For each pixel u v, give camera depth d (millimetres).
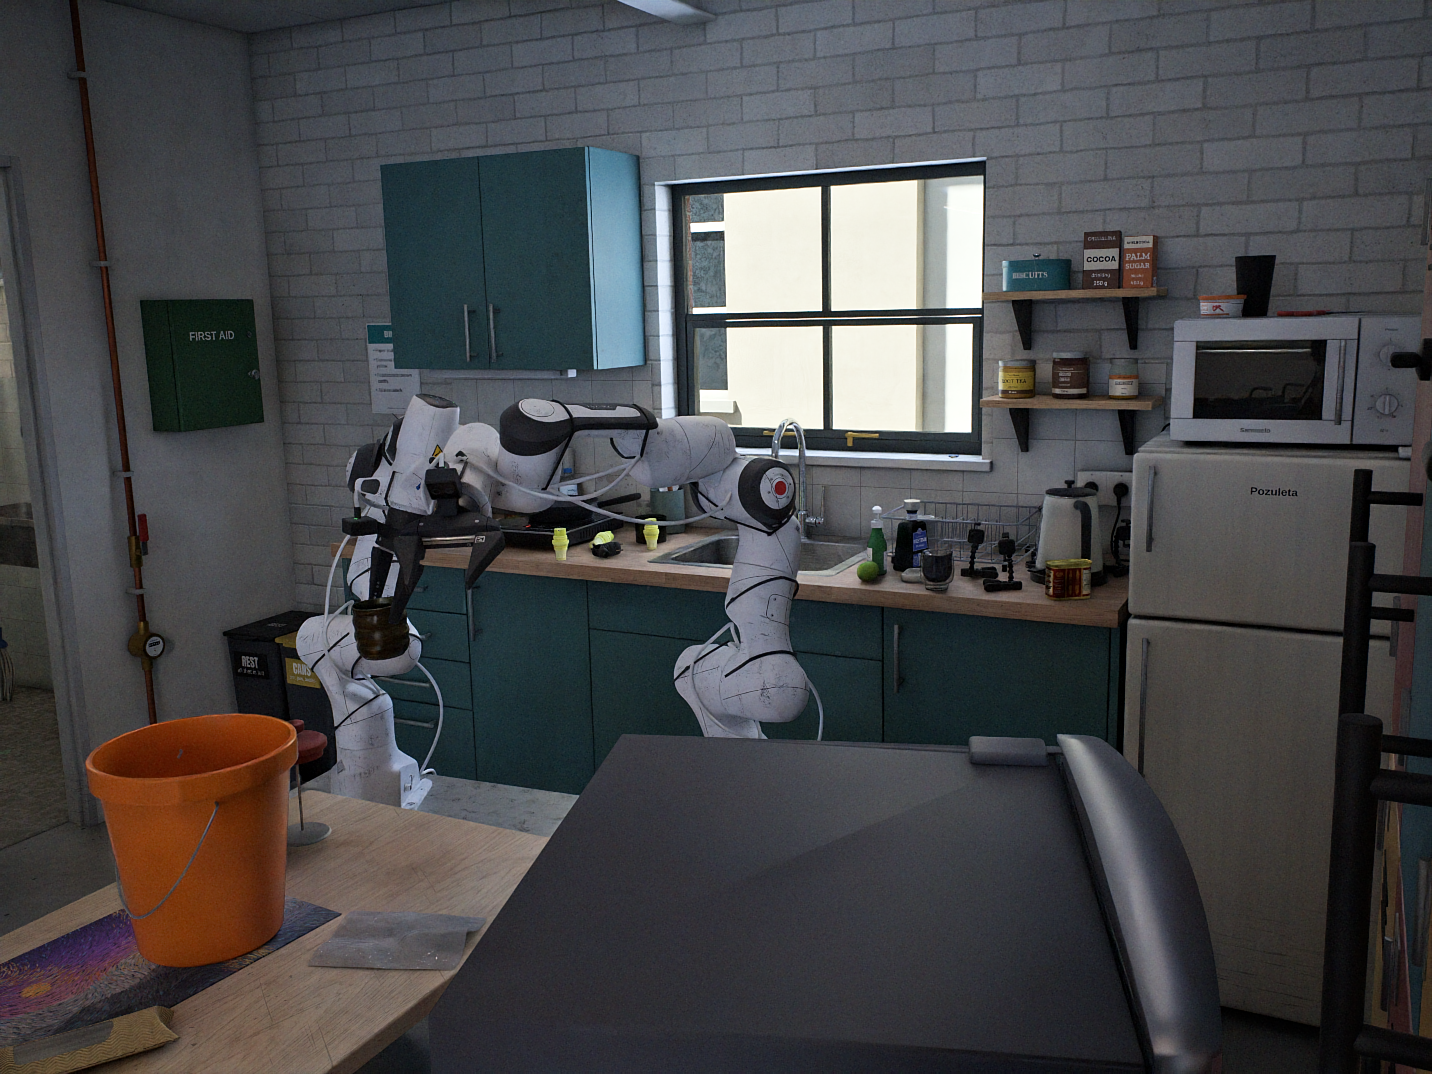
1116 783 1048
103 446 3966
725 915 896
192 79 4185
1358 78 2906
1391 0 2854
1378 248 2944
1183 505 2631
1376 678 2522
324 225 4362
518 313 3698
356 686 2423
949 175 3461
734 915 895
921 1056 731
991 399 3222
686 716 3337
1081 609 2774
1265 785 2652
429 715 3748
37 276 3739
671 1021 766
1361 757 382
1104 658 2809
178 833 1604
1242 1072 2610
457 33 3985
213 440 4343
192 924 1642
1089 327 3265
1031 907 897
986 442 3437
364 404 4417
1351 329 2533
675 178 3727
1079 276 3255
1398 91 2876
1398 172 2902
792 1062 745
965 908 898
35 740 4828
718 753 1218
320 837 1997
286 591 4682
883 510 3598
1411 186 2895
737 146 3621
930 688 3009
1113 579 3037
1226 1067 2627
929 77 3343
